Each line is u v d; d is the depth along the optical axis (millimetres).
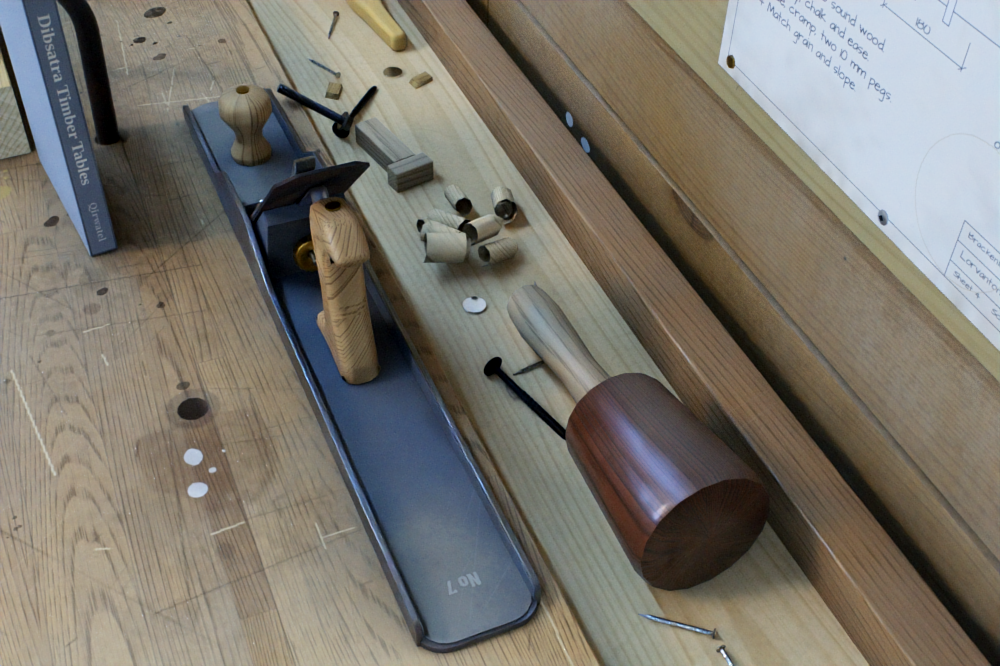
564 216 954
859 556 699
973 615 688
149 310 835
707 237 870
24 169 948
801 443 760
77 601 665
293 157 958
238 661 641
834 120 658
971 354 633
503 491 727
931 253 610
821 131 672
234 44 1089
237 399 776
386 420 759
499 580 674
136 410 768
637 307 867
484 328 885
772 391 792
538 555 694
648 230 958
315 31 1184
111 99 955
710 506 678
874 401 726
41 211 910
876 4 601
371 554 692
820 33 650
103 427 756
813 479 739
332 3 1224
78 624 655
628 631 704
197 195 929
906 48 589
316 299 838
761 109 724
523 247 953
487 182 1013
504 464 793
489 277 926
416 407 767
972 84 553
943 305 612
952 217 588
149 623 656
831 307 744
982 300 583
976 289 585
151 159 961
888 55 602
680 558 696
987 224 567
